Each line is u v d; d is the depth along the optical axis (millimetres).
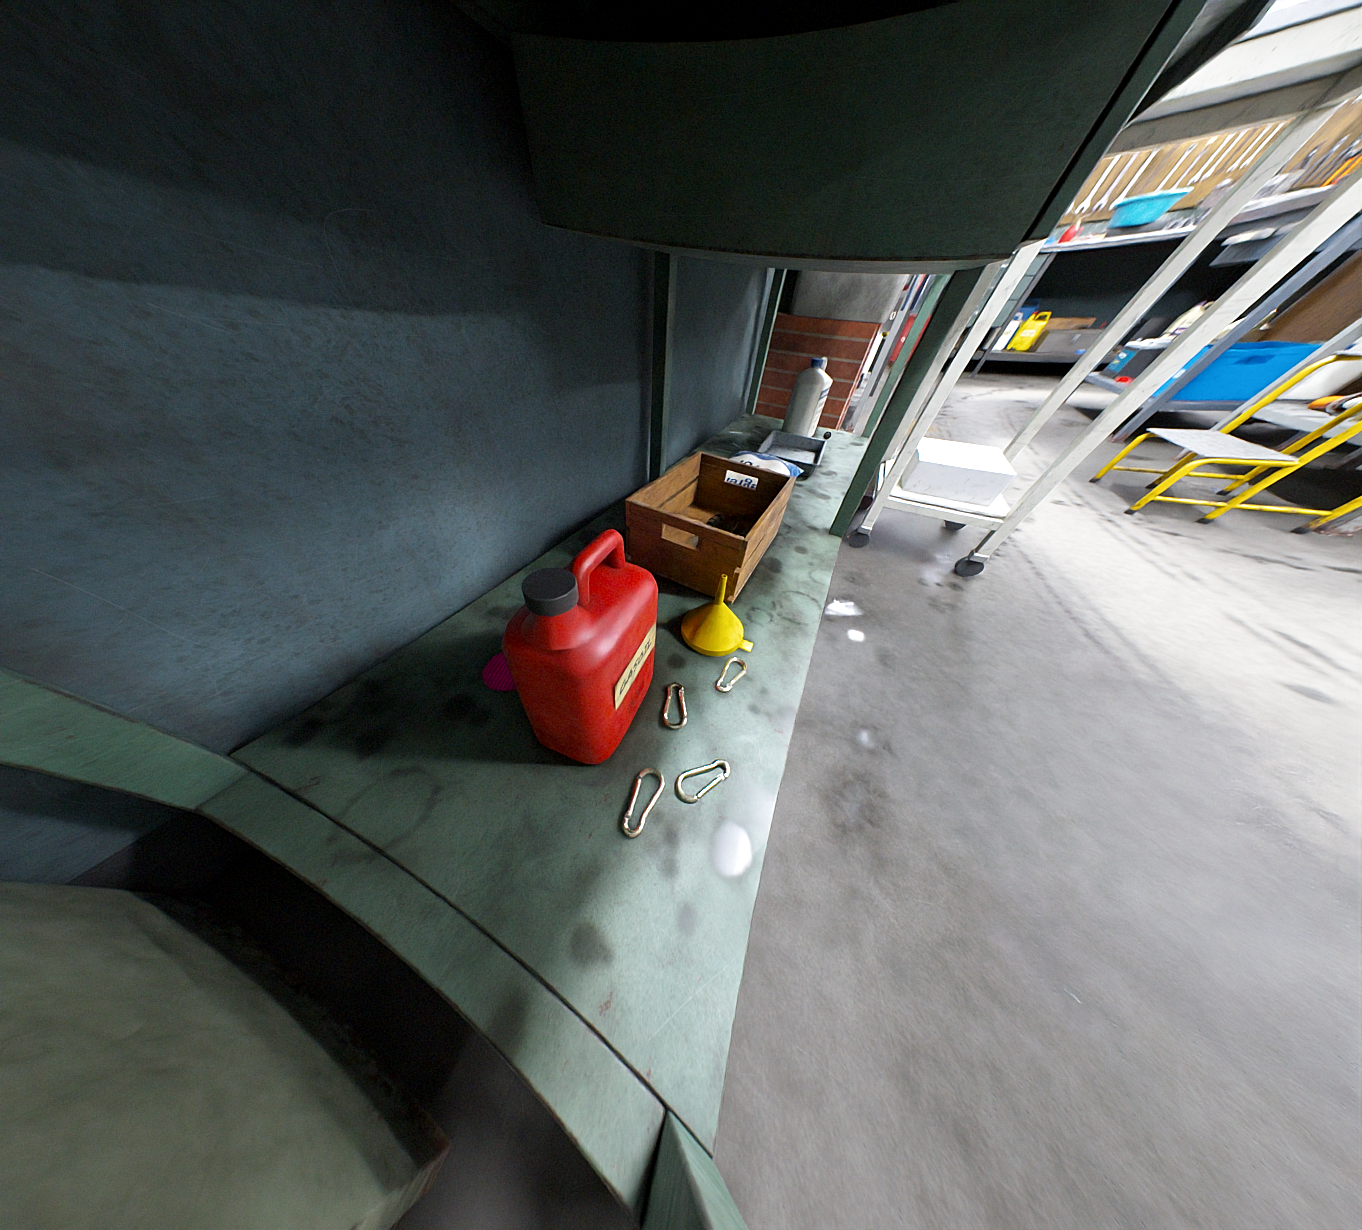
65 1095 263
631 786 461
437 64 465
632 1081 315
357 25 414
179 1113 282
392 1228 389
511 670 378
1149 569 1366
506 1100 431
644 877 397
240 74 367
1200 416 2958
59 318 331
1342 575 1391
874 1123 446
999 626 1075
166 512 386
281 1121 314
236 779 449
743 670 607
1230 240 2539
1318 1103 529
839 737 758
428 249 486
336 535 491
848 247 410
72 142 324
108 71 330
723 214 438
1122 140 972
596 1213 401
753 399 1825
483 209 528
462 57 483
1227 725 895
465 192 507
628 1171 295
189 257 360
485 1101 431
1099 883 634
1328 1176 497
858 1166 430
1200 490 1919
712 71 396
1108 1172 462
